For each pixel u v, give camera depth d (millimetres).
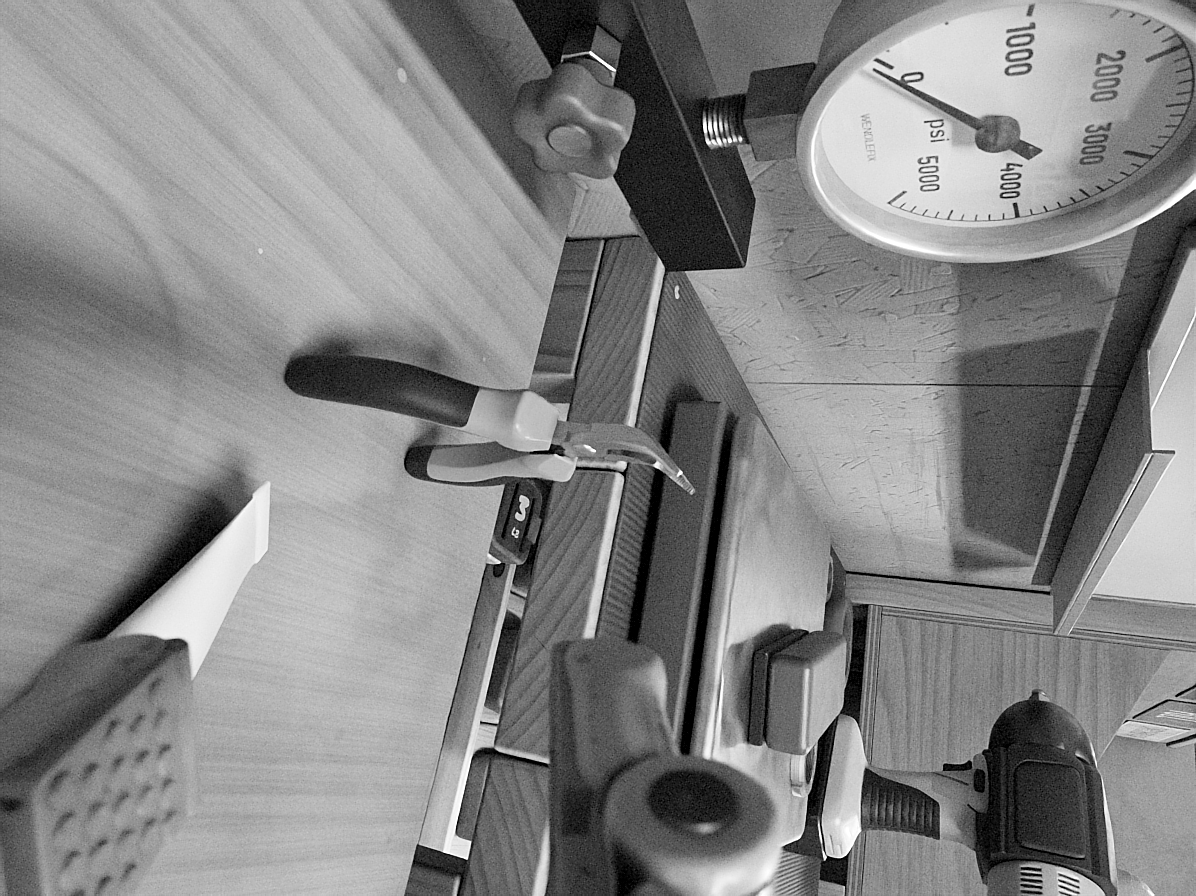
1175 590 865
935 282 450
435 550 326
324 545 271
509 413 234
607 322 439
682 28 234
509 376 373
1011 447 634
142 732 86
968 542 889
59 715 78
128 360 207
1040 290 438
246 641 243
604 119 198
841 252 440
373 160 287
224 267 232
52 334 190
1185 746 1853
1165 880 1776
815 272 463
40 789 71
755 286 489
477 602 839
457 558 340
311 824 269
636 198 276
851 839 685
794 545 521
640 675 90
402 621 309
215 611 206
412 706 316
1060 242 245
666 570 405
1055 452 627
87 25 195
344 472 278
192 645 198
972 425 611
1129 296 428
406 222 304
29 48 183
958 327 488
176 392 219
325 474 270
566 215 419
